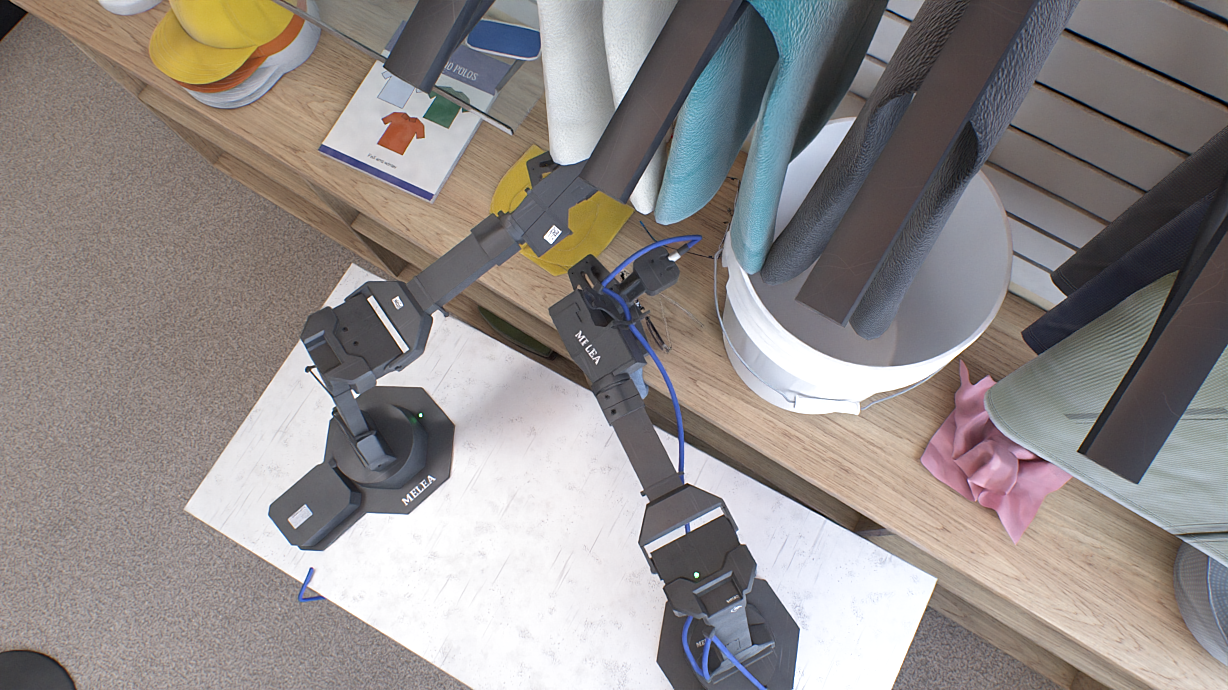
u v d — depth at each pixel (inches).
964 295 36.99
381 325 34.28
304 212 77.33
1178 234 24.69
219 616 70.60
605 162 12.25
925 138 11.46
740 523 47.52
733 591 31.05
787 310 46.84
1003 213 33.52
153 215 81.82
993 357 46.06
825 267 11.63
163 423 75.63
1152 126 30.03
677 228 48.74
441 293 34.22
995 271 33.90
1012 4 11.33
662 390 46.00
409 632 46.17
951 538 43.26
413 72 12.88
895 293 19.82
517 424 49.48
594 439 49.12
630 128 12.21
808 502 56.61
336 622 70.25
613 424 33.46
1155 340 11.12
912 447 44.69
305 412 49.97
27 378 77.17
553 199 34.03
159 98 67.09
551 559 47.16
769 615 45.69
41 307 79.21
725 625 32.89
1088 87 30.11
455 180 49.97
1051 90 31.54
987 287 34.31
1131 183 33.81
